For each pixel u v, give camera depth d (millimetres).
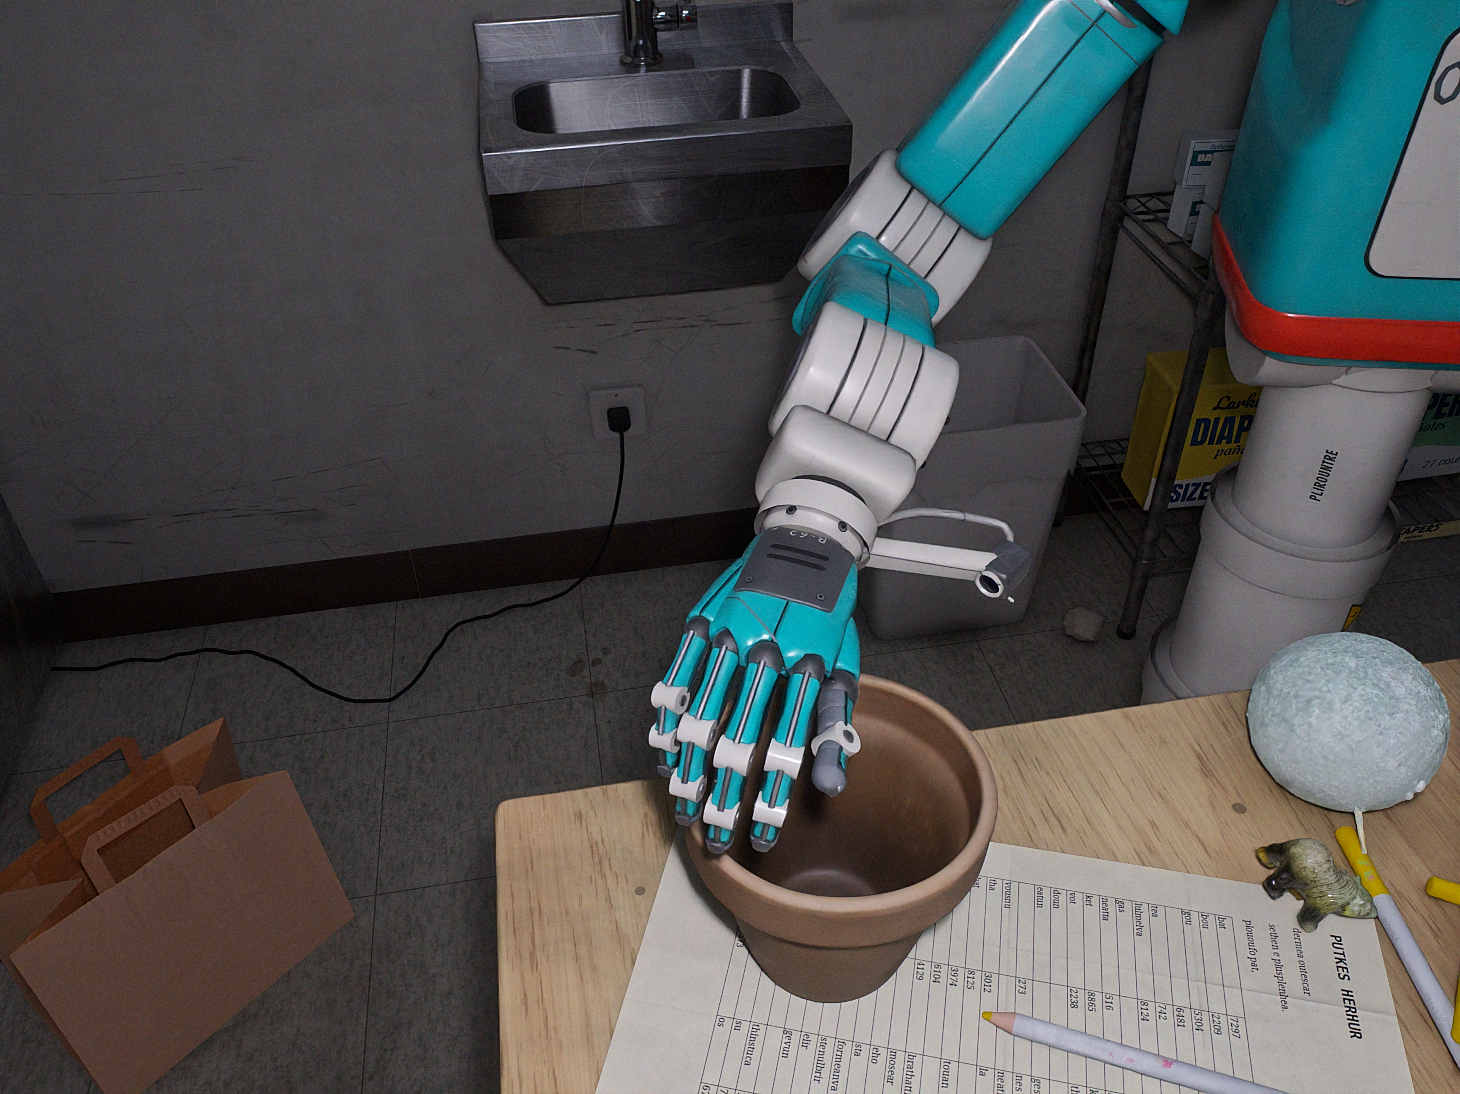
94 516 1777
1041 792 547
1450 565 1984
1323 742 496
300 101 1465
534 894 509
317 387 1710
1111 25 544
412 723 1751
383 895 1518
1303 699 504
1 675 1641
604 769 1675
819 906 386
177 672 1846
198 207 1523
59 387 1642
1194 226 1609
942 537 1735
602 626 1909
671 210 1301
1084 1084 439
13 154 1446
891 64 1564
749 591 389
